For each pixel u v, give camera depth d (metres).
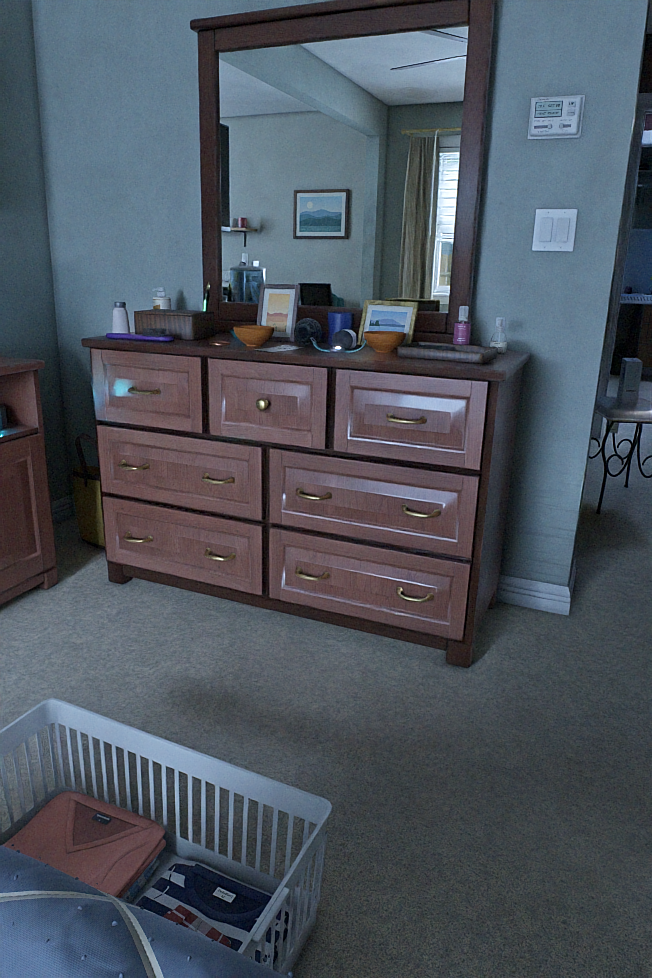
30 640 2.031
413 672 1.920
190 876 1.215
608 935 1.155
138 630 2.104
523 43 1.875
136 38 2.325
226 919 1.136
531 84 1.895
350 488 1.913
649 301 6.268
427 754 1.594
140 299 2.607
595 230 1.932
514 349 2.111
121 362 2.108
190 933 0.475
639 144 4.091
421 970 1.093
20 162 2.516
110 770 1.518
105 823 1.275
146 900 1.169
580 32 1.814
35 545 2.248
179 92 2.317
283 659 1.969
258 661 1.956
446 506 1.815
